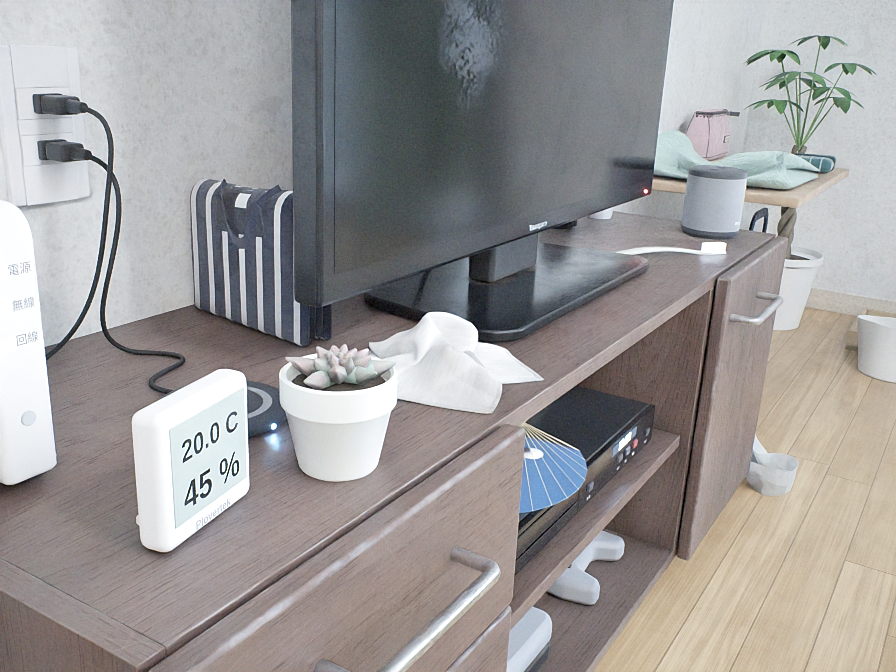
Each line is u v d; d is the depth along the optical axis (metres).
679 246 1.238
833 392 1.957
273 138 0.927
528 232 0.946
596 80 1.014
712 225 1.283
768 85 2.307
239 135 0.885
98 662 0.395
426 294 0.901
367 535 0.489
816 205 2.532
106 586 0.432
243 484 0.513
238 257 0.796
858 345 2.098
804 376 2.046
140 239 0.807
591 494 0.966
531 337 0.826
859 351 2.093
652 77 1.166
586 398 1.120
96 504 0.505
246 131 0.892
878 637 1.135
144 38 0.767
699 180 1.277
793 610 1.182
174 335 0.786
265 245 0.768
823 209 2.525
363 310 0.883
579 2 0.935
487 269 0.945
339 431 0.524
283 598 0.432
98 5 0.723
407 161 0.725
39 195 0.705
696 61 2.065
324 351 0.544
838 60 2.410
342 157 0.653
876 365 2.046
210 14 0.823
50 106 0.673
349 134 0.654
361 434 0.530
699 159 1.721
